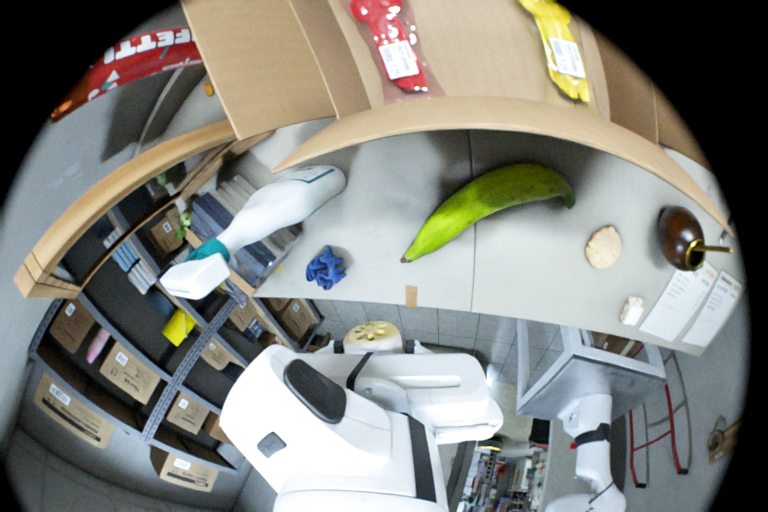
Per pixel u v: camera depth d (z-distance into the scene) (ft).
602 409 1.177
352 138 0.250
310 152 0.287
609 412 1.139
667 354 1.365
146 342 3.591
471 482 14.454
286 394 0.256
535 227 0.730
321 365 0.629
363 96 0.511
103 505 1.310
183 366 3.505
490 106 0.200
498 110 0.183
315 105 0.371
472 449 5.551
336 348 0.802
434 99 0.300
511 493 14.350
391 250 1.190
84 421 1.462
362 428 0.286
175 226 2.933
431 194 0.843
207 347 4.162
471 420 0.464
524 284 0.985
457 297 1.270
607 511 0.612
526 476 11.901
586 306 0.850
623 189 0.323
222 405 5.822
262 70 0.210
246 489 6.337
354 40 0.298
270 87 0.257
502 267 0.978
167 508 3.264
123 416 2.554
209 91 0.479
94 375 2.285
